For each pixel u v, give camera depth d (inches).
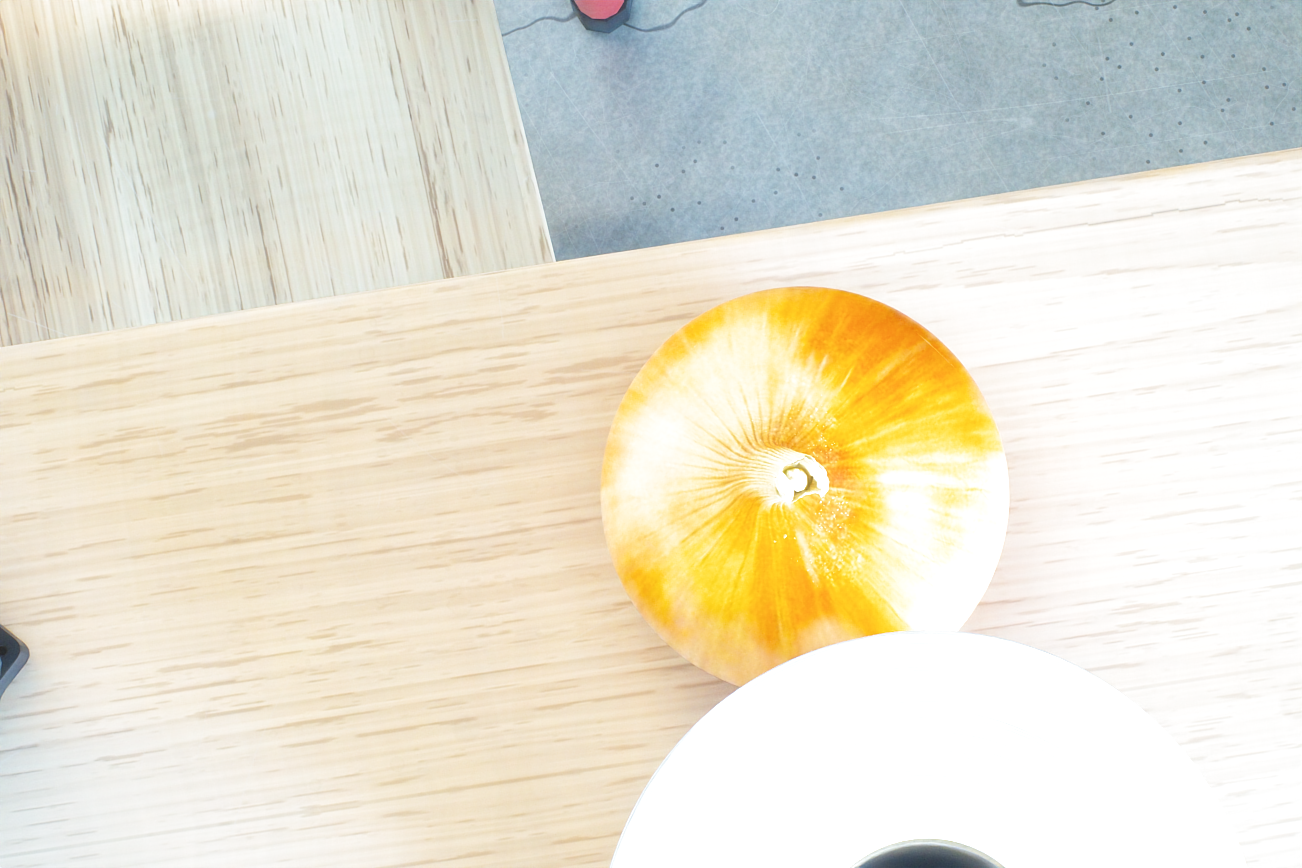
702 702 34.22
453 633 34.45
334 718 34.40
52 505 34.86
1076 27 64.74
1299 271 34.48
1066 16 64.78
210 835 34.31
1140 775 24.90
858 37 64.94
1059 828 24.88
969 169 64.48
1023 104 64.59
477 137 46.67
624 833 25.06
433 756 34.30
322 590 34.58
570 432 34.66
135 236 46.74
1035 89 64.62
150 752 34.46
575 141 64.97
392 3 46.99
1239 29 64.56
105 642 34.64
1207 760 33.87
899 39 64.89
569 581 34.46
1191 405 34.35
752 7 65.13
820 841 24.94
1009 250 34.67
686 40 65.12
